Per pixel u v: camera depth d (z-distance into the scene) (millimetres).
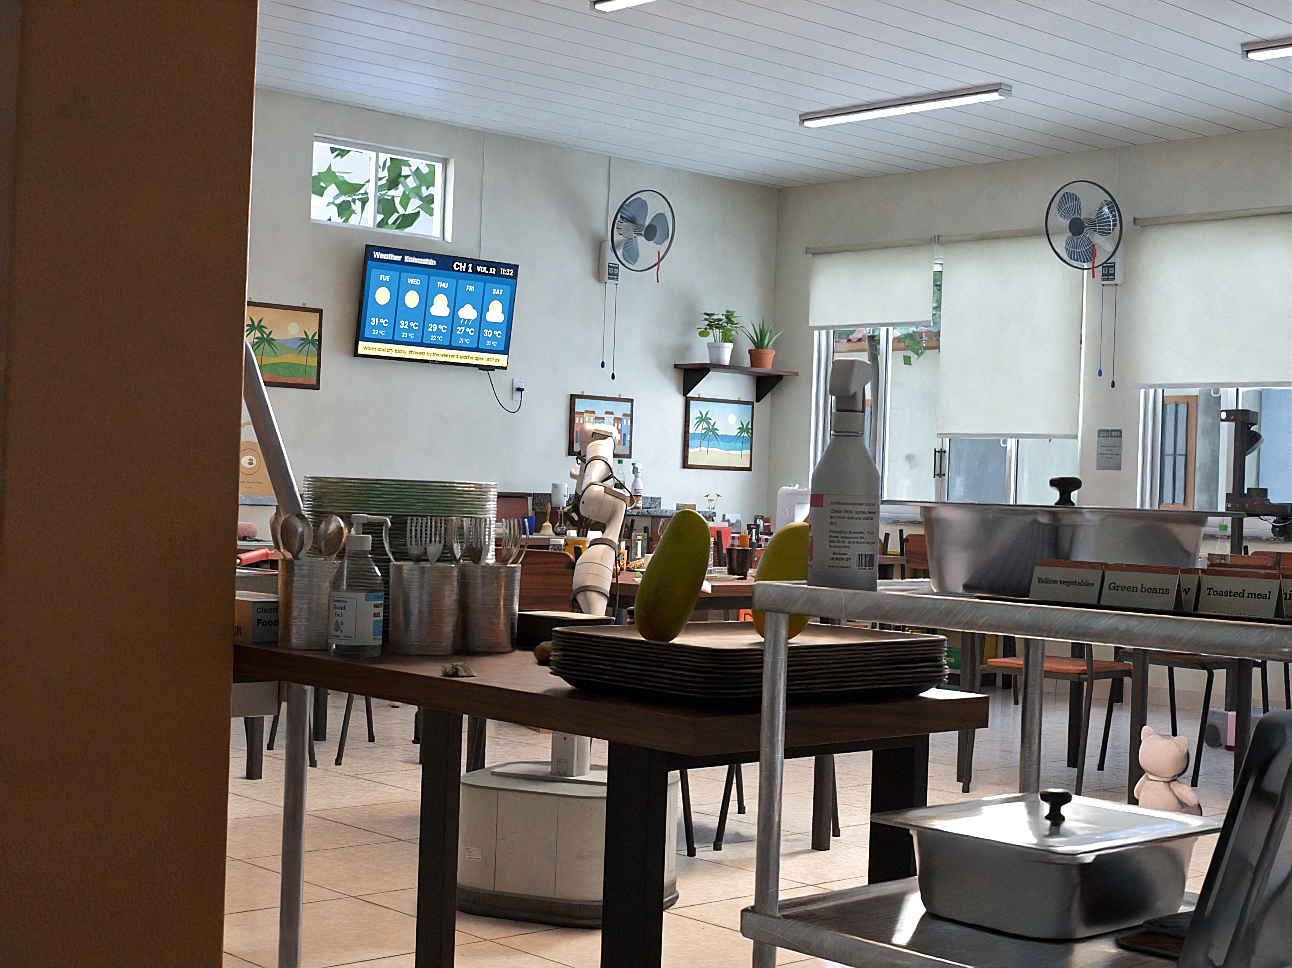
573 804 4284
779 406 11533
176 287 2592
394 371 9698
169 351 2586
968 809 2118
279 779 6223
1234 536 7855
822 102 8995
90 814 2520
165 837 2596
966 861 1966
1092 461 9891
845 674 2205
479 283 9887
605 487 4727
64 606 2490
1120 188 9815
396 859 4981
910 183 10839
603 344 10593
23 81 2437
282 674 2613
